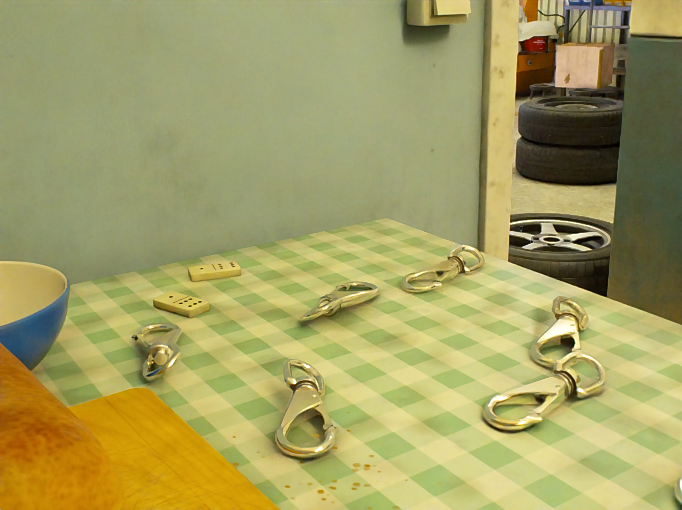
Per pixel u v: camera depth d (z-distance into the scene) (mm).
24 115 758
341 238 889
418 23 950
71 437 292
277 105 903
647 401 536
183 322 678
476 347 620
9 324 506
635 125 2206
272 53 883
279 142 916
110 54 787
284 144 920
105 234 830
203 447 454
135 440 462
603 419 515
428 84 1012
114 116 805
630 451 480
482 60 1051
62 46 761
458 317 676
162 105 829
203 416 530
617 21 7441
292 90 908
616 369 580
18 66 744
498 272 776
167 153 846
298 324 669
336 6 912
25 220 782
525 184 4213
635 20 2142
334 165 965
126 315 695
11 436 282
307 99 922
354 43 938
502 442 493
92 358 617
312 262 816
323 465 474
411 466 471
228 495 411
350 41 934
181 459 443
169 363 568
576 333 616
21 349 521
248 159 900
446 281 745
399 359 604
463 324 662
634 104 2196
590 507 430
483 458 477
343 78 941
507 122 1086
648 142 2183
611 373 575
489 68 1047
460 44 1025
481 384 564
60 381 582
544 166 4196
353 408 536
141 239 854
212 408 540
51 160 782
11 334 509
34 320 521
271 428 514
